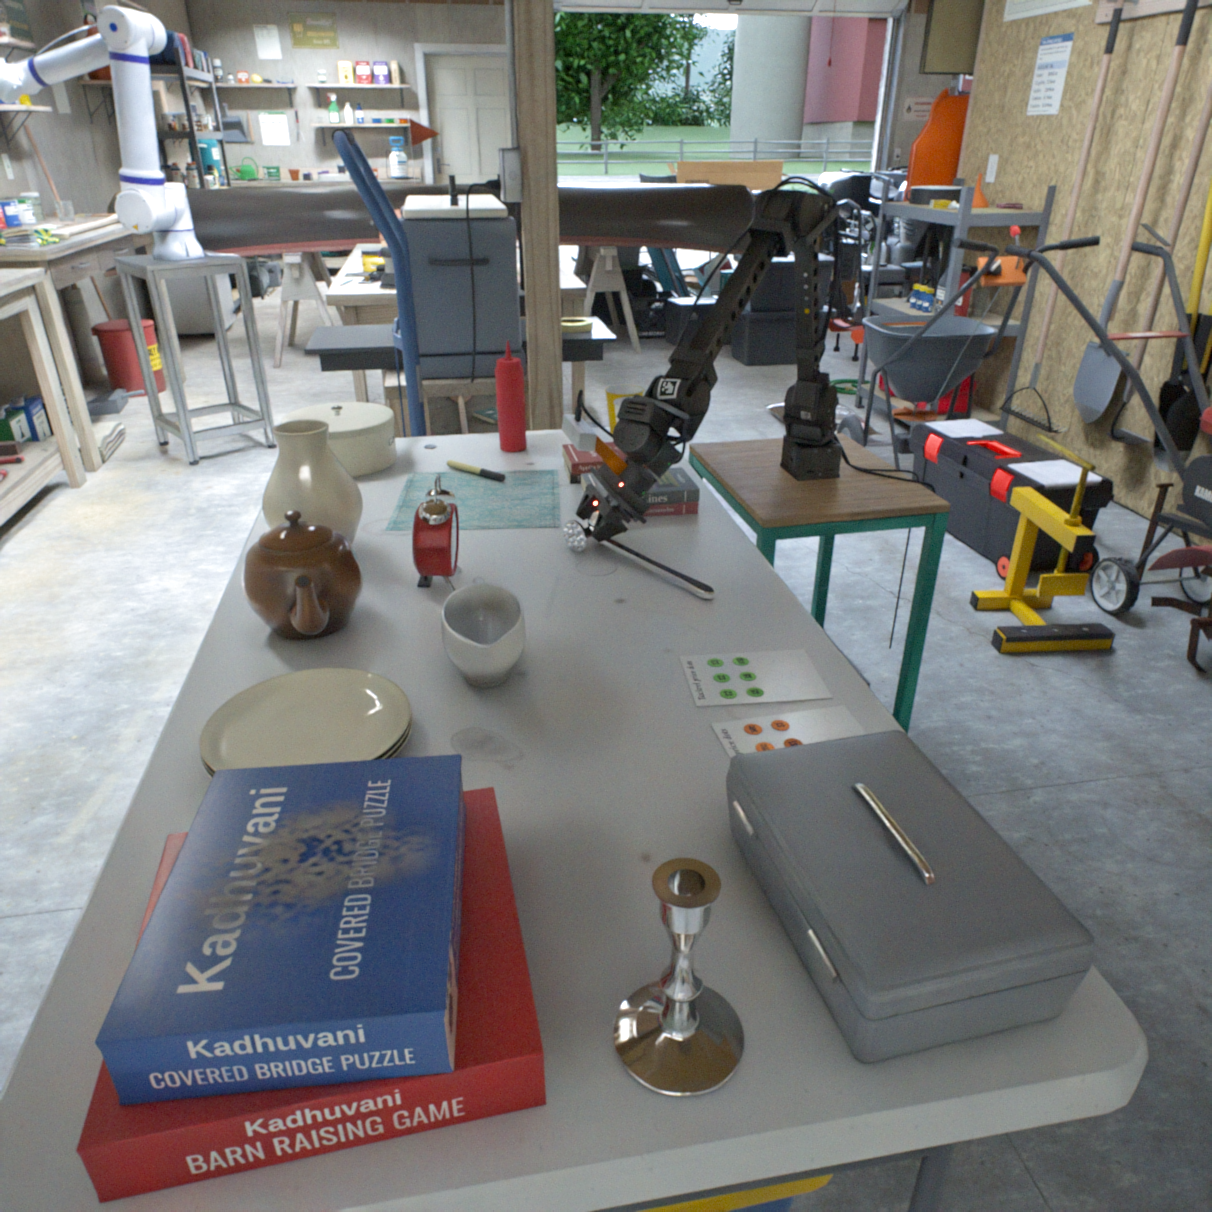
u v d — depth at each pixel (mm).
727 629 1115
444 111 9404
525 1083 555
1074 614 2719
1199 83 2984
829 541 2160
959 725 2208
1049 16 3663
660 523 1422
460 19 8921
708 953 673
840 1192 1232
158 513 3463
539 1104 566
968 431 3252
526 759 883
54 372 3559
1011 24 3901
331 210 5328
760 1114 562
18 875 1765
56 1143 547
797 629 1115
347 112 8986
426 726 933
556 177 2181
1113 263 3429
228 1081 517
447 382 2407
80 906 1693
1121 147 3342
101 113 6026
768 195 1409
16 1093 576
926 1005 566
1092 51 3446
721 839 782
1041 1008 607
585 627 1121
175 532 3296
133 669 2447
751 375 5446
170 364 3754
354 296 3005
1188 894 1715
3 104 4395
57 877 1760
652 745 903
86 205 5627
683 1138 549
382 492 1548
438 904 578
